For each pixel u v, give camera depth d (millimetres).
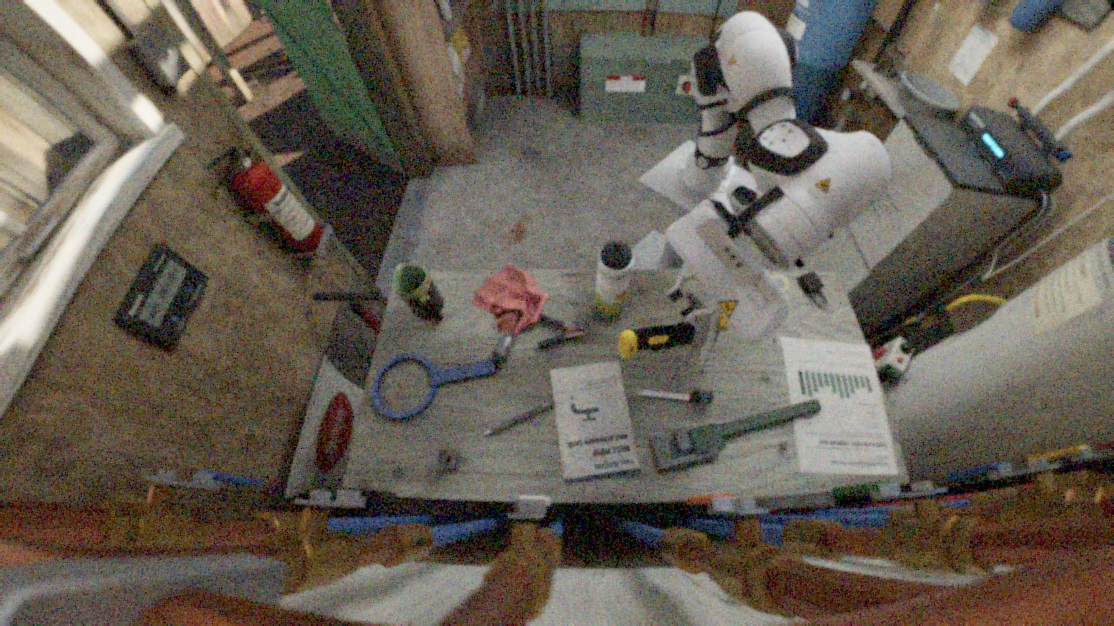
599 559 648
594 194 2184
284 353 1093
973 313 1176
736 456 639
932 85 1192
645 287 819
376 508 1377
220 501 824
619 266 603
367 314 1260
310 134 2629
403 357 735
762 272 393
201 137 765
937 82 1172
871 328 1644
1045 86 781
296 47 1809
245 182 839
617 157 2351
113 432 575
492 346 756
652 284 822
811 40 1555
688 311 486
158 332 667
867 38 1585
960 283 1234
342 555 187
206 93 759
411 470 640
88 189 576
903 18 1254
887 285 1302
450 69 1787
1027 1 715
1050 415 578
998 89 950
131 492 597
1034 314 629
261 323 1000
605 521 949
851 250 1313
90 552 76
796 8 1547
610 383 709
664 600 285
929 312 1395
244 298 937
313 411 989
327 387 1058
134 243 625
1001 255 1044
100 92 532
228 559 73
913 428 975
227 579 64
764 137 446
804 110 1853
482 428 675
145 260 653
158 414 679
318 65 1845
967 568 140
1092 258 510
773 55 507
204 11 3422
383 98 1800
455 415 688
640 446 654
